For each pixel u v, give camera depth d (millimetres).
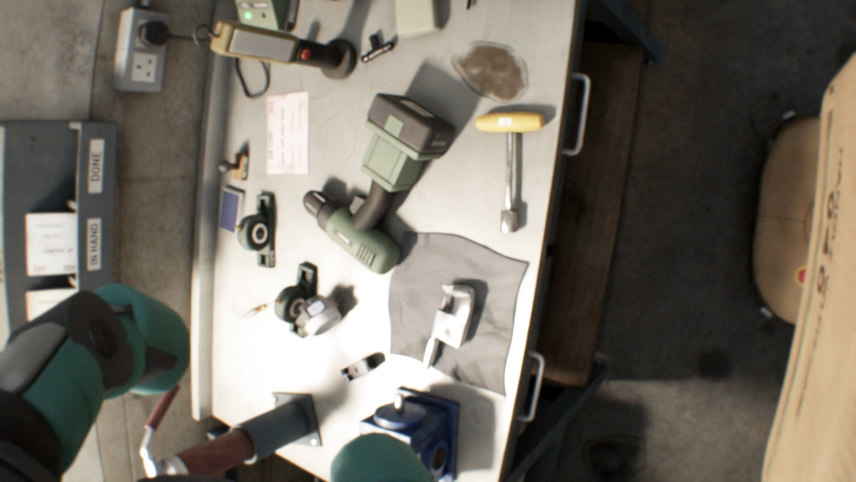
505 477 1055
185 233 1154
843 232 273
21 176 814
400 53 925
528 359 1005
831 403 227
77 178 868
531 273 842
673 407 1598
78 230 885
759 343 1456
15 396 80
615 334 1679
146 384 138
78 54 862
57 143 863
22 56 769
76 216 879
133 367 120
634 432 1665
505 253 861
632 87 1375
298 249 1076
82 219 889
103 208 922
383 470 143
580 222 1478
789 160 1164
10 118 777
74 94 875
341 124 998
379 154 883
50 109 841
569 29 778
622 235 1646
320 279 1054
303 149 1047
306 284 1053
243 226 1052
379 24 941
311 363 1087
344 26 979
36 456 75
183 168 1118
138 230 1052
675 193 1555
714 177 1493
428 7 859
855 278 225
